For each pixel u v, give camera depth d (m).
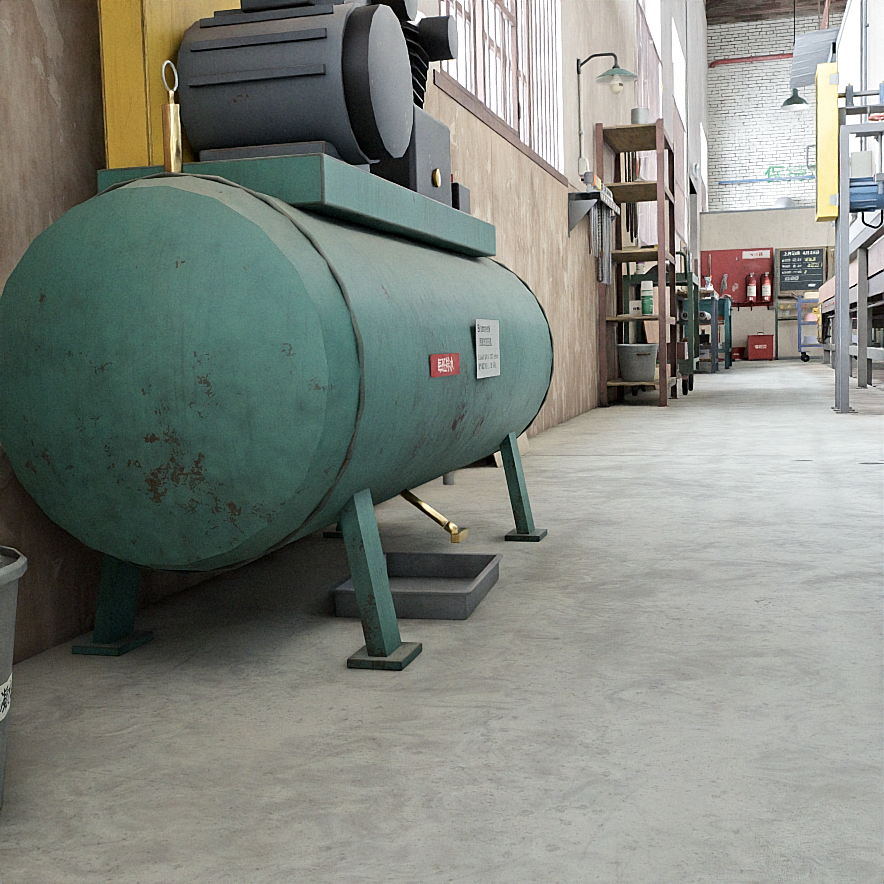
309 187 1.348
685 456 3.780
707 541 2.193
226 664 1.427
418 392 1.465
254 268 1.191
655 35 11.226
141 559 1.271
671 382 7.014
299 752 1.109
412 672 1.370
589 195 5.716
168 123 1.291
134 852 0.897
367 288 1.333
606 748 1.096
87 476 1.229
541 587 1.824
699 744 1.100
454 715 1.206
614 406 6.741
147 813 0.972
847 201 5.521
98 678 1.382
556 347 5.360
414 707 1.237
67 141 1.571
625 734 1.134
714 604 1.675
